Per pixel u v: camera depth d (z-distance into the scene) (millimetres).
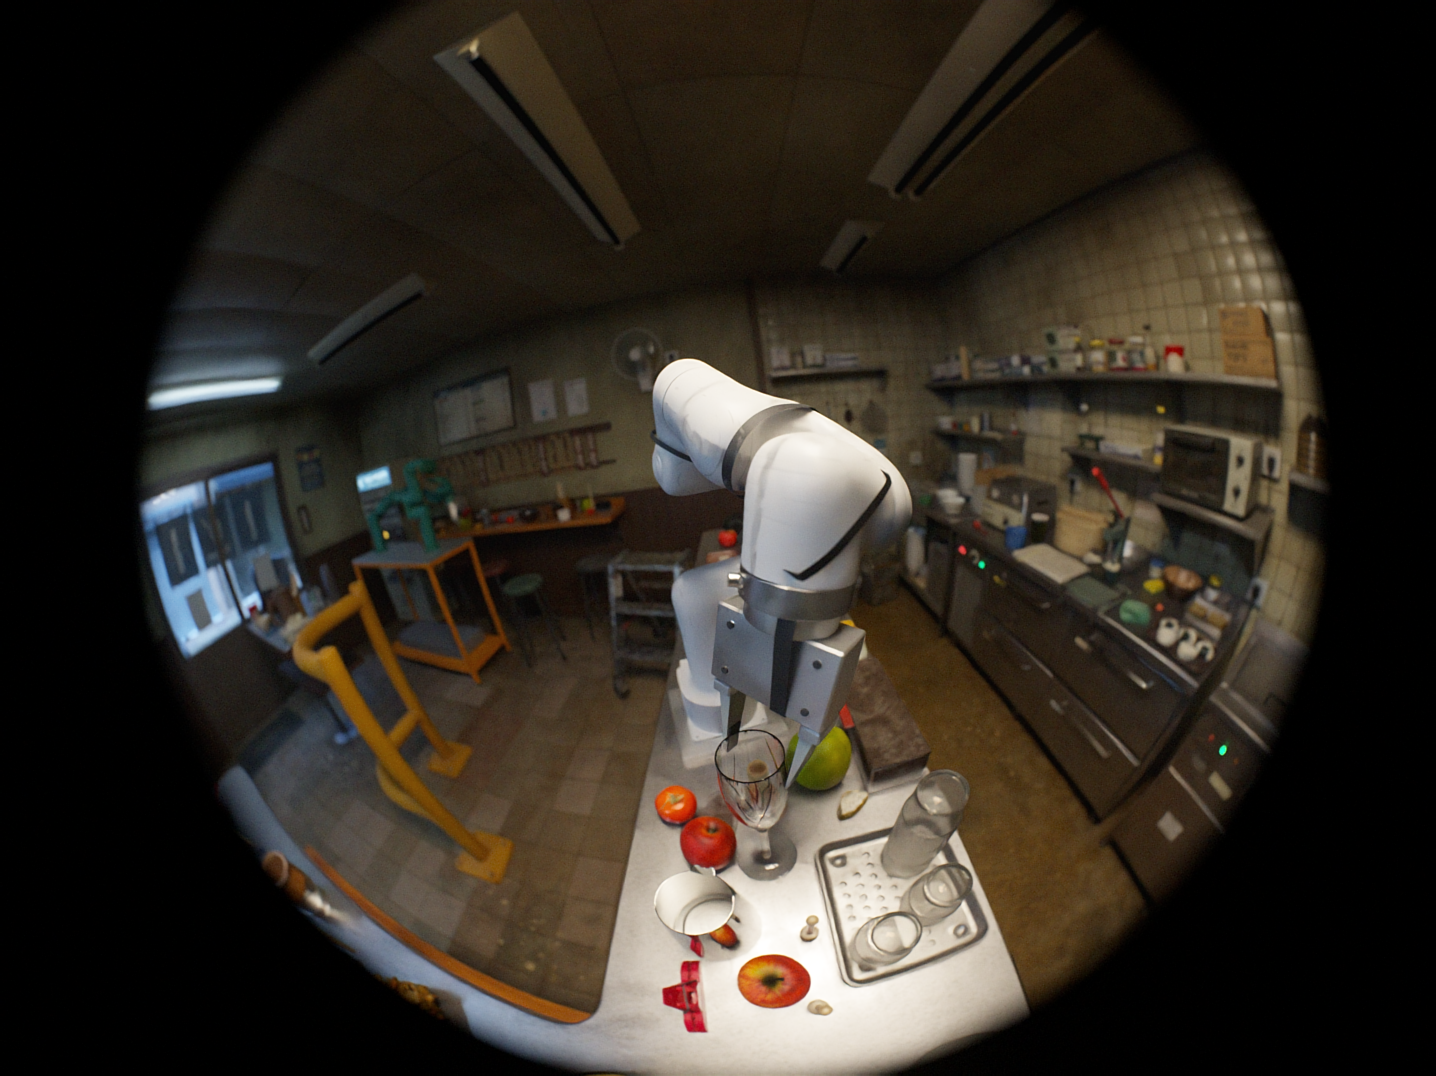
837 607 201
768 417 265
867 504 199
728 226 1438
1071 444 1281
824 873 254
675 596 490
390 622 2573
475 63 218
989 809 793
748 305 2261
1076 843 441
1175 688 354
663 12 264
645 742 1494
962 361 1843
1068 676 838
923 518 2114
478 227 933
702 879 224
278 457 1389
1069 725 767
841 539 190
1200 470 435
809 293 2256
